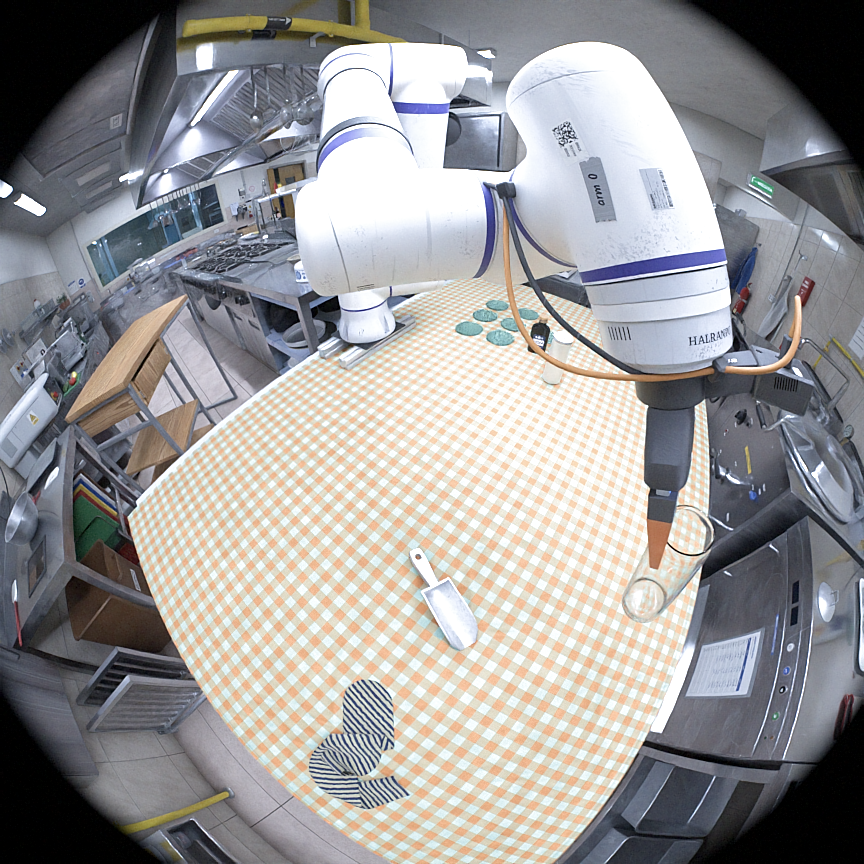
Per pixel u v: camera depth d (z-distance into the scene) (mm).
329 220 150
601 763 238
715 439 1199
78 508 680
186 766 427
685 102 880
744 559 626
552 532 551
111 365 860
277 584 479
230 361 2491
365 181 149
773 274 1517
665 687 308
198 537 525
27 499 348
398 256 180
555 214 133
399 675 385
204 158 1806
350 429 736
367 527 567
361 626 440
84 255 2040
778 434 628
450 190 157
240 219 4542
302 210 144
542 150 104
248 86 806
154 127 464
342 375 882
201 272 2230
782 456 571
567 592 469
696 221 77
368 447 699
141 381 873
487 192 161
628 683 334
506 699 351
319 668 383
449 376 867
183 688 631
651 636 384
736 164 1053
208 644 375
